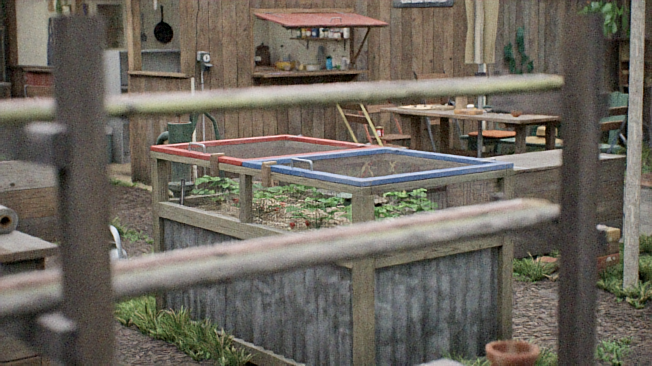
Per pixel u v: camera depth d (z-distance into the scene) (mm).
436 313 4301
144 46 13426
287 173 4343
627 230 5812
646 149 11969
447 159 4700
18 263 3245
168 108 1408
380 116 10655
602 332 5154
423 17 10862
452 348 4395
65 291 1296
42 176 7300
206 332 4927
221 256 1563
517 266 6386
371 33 10479
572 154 1808
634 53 5677
